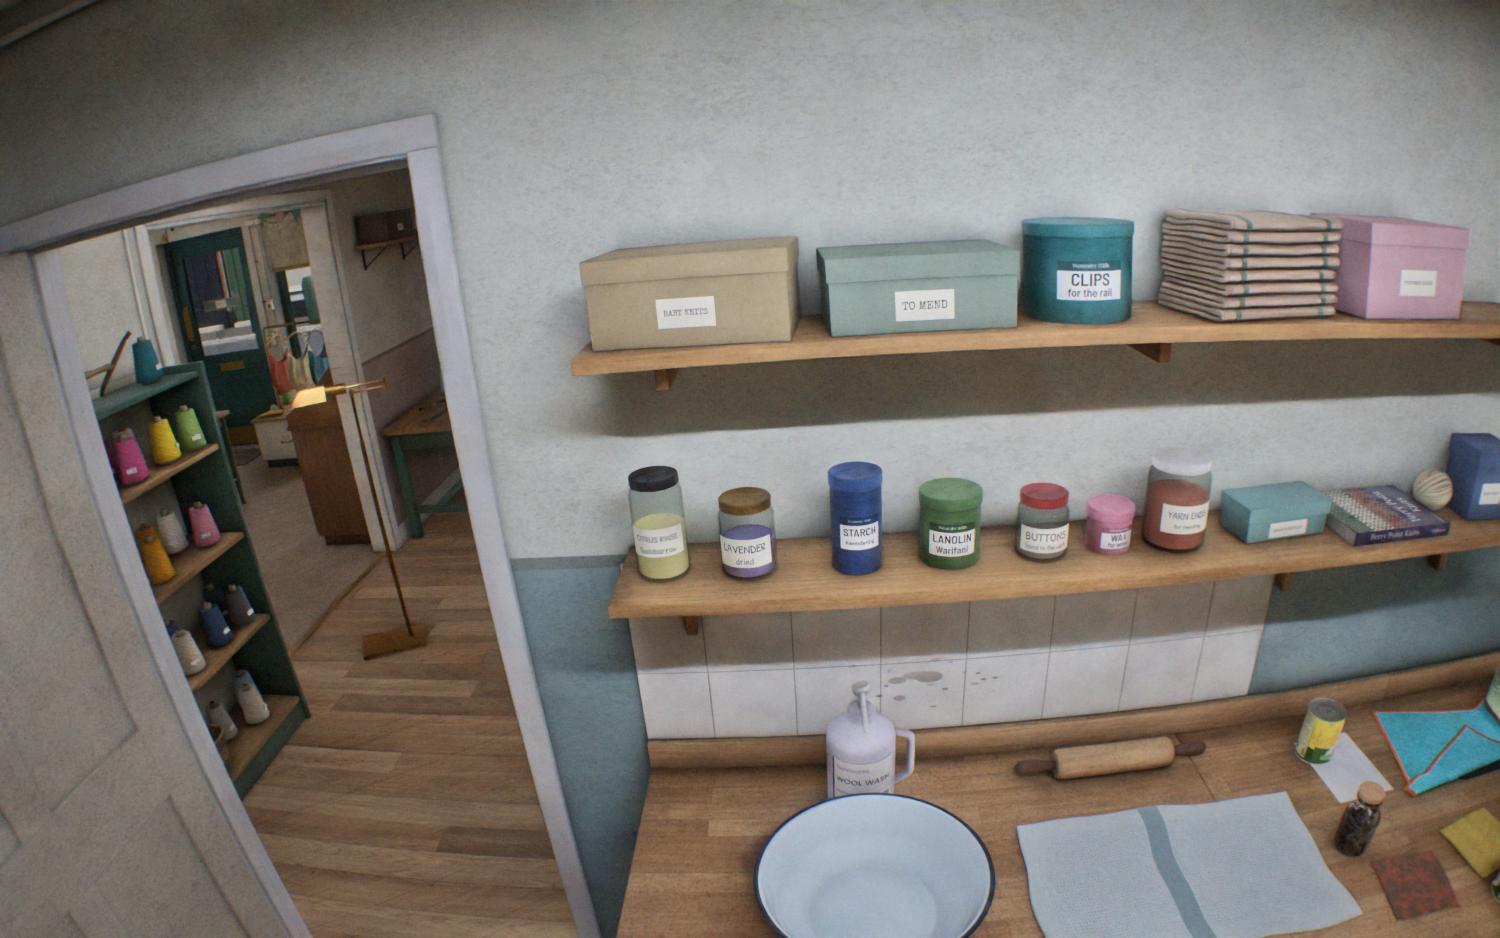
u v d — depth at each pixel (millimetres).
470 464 1305
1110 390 1198
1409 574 1266
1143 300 1145
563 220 1171
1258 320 973
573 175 1146
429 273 1200
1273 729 1341
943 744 1424
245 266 6767
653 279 1018
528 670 1440
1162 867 1098
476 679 3396
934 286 994
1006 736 1410
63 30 1084
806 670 1401
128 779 1425
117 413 2522
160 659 1613
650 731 1473
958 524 1142
